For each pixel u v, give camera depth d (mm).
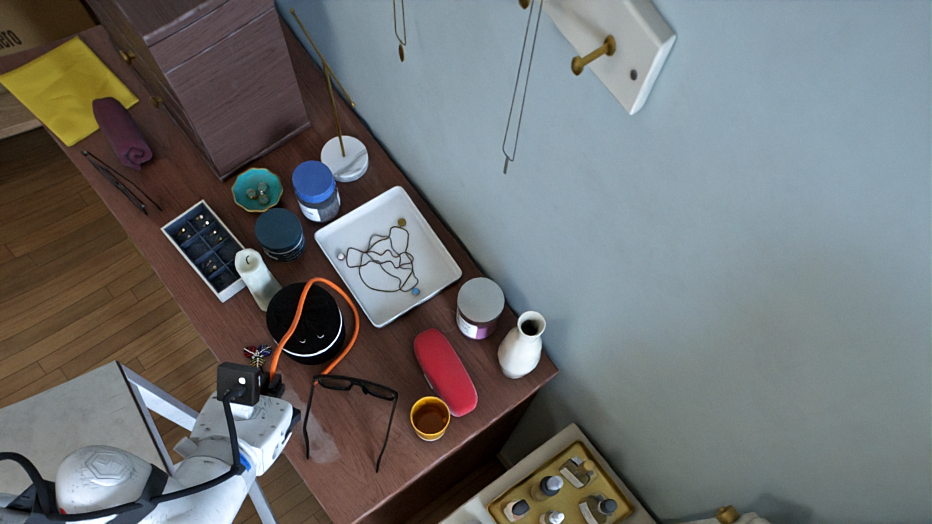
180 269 953
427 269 963
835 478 568
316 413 910
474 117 721
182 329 1838
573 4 475
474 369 934
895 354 438
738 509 760
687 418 727
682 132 471
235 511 566
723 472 734
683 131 470
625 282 661
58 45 1021
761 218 457
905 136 364
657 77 462
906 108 359
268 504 1617
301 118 991
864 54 361
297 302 851
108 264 1875
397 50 787
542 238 759
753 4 388
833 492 583
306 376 922
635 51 448
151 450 997
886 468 510
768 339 528
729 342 575
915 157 366
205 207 953
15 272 1857
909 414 461
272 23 834
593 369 864
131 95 1010
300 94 951
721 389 632
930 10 341
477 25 613
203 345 1829
